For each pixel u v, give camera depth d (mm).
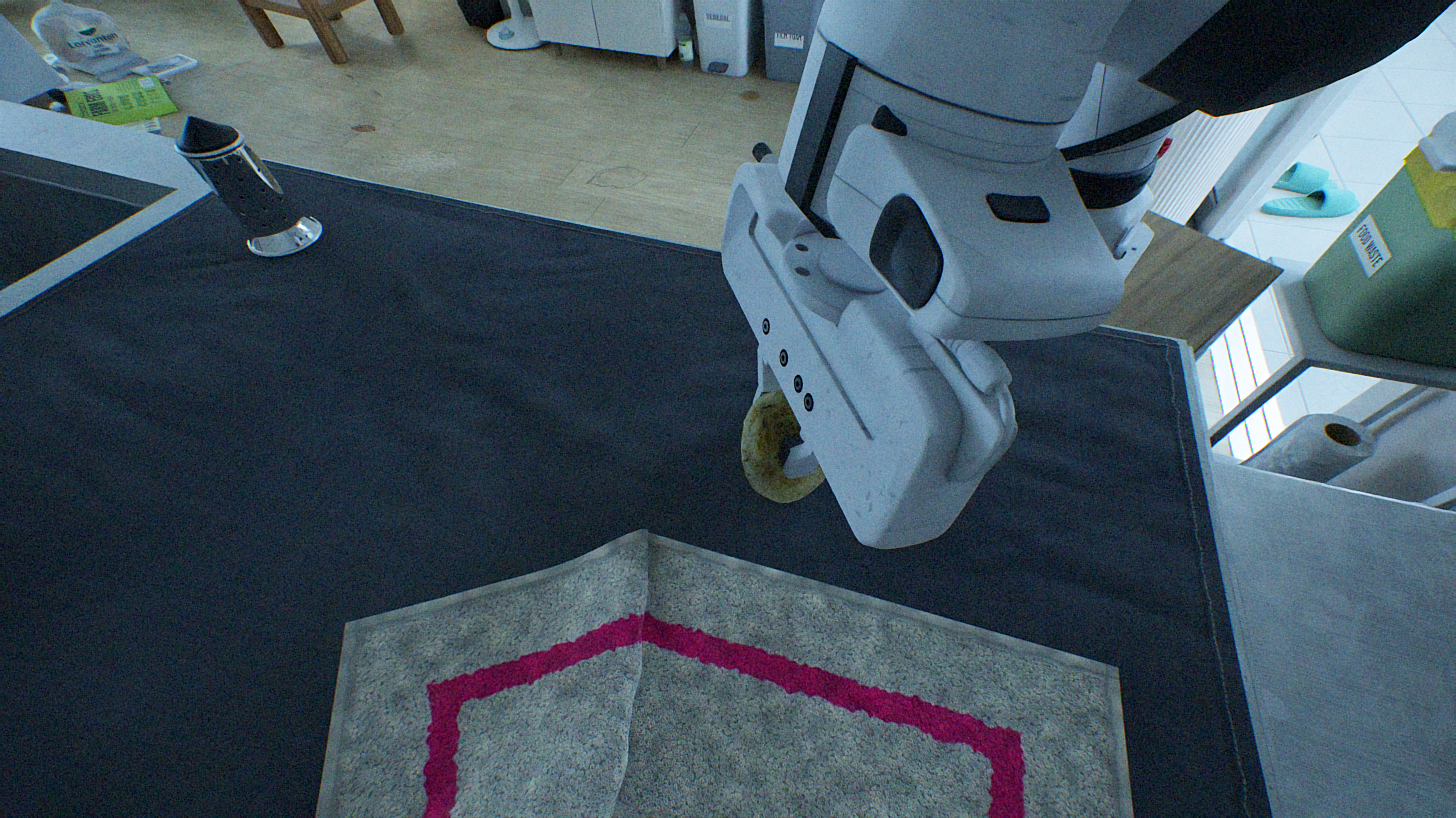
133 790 252
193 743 261
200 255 463
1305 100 1507
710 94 2457
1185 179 1611
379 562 308
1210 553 306
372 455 349
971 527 316
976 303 153
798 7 2263
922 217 161
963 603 291
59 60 2552
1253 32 191
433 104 2431
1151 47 211
